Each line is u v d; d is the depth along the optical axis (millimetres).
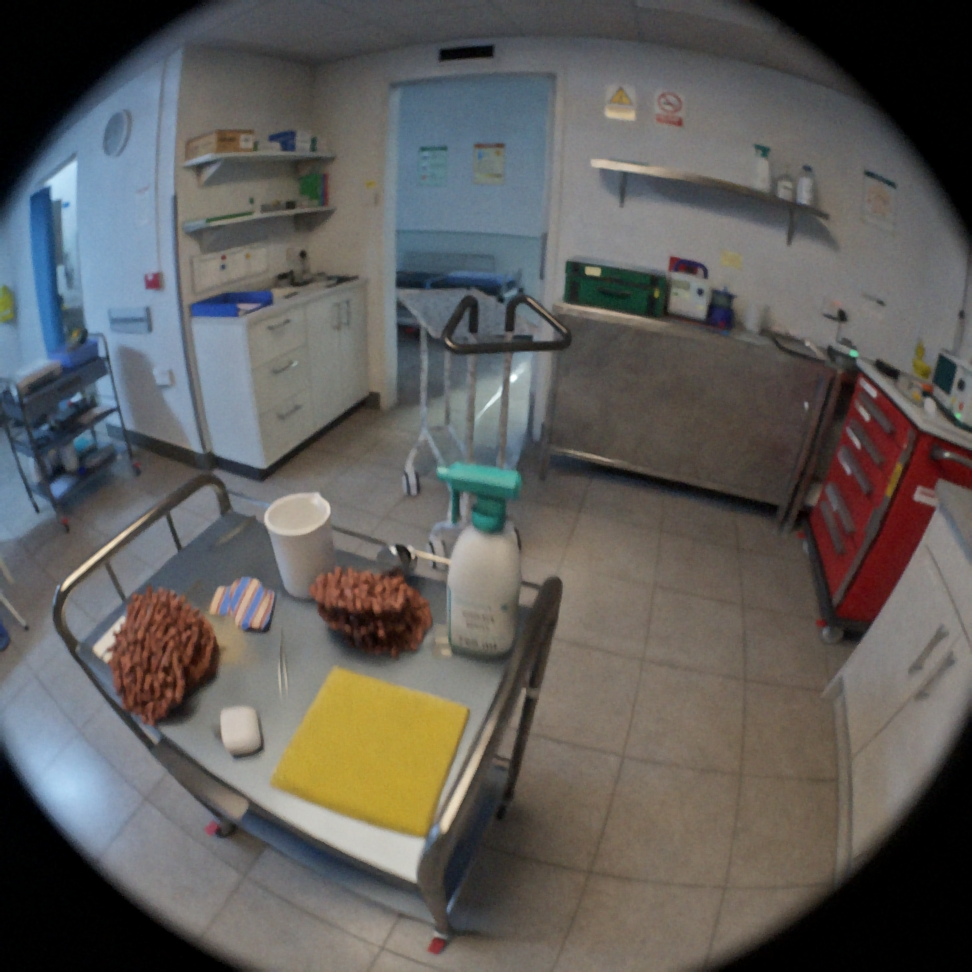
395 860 372
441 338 1270
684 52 1512
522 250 4243
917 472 1098
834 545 1540
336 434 2870
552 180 2123
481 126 3727
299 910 770
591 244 2237
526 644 514
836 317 1873
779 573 1914
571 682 1481
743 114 1587
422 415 2326
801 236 1789
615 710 1381
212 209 1940
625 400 2156
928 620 815
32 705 1043
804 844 853
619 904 822
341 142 2347
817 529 1821
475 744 408
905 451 1107
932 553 876
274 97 1956
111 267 2038
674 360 1983
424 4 1332
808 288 1900
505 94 3485
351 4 1256
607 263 2024
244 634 613
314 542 641
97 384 2593
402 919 793
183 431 2389
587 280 1982
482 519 516
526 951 721
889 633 1005
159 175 1643
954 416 1042
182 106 1456
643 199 2025
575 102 1868
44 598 1493
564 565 1974
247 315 1974
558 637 1648
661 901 811
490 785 934
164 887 706
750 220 1866
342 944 704
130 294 2071
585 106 1864
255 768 442
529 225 4099
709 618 1708
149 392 2366
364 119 2234
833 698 1289
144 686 451
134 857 750
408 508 2270
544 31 1634
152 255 1886
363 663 596
